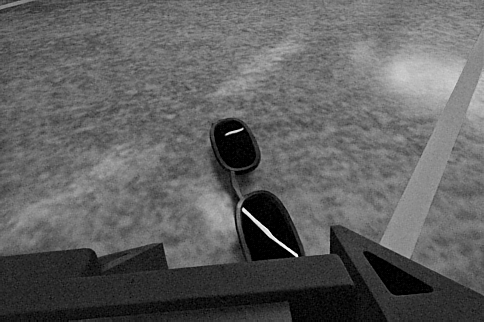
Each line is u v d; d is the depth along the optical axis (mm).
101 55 287
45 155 189
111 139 200
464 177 175
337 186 171
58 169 181
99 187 171
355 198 165
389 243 145
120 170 180
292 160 186
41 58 283
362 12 367
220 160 166
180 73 262
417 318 61
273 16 358
